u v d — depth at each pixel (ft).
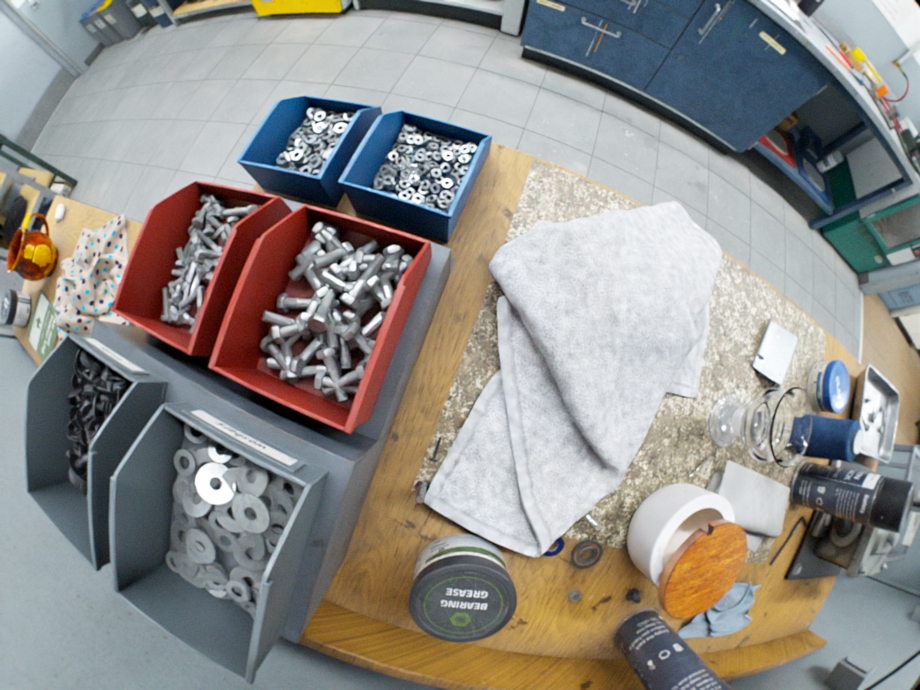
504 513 1.005
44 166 3.123
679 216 1.093
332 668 0.753
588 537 1.024
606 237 0.921
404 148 1.084
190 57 4.435
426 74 4.308
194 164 4.176
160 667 0.427
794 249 4.175
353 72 4.312
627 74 3.694
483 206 1.116
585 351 0.928
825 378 0.956
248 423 0.601
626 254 0.945
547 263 0.914
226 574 0.550
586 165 4.193
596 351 0.936
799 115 3.500
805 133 3.507
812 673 0.550
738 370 1.074
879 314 4.136
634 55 3.300
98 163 4.224
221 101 4.287
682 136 4.292
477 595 0.808
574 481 1.013
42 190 2.724
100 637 0.371
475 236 1.107
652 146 4.253
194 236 0.810
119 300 0.652
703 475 1.041
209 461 0.572
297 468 0.533
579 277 0.902
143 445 0.459
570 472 1.016
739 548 0.722
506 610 0.803
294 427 0.654
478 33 4.415
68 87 4.474
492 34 4.416
